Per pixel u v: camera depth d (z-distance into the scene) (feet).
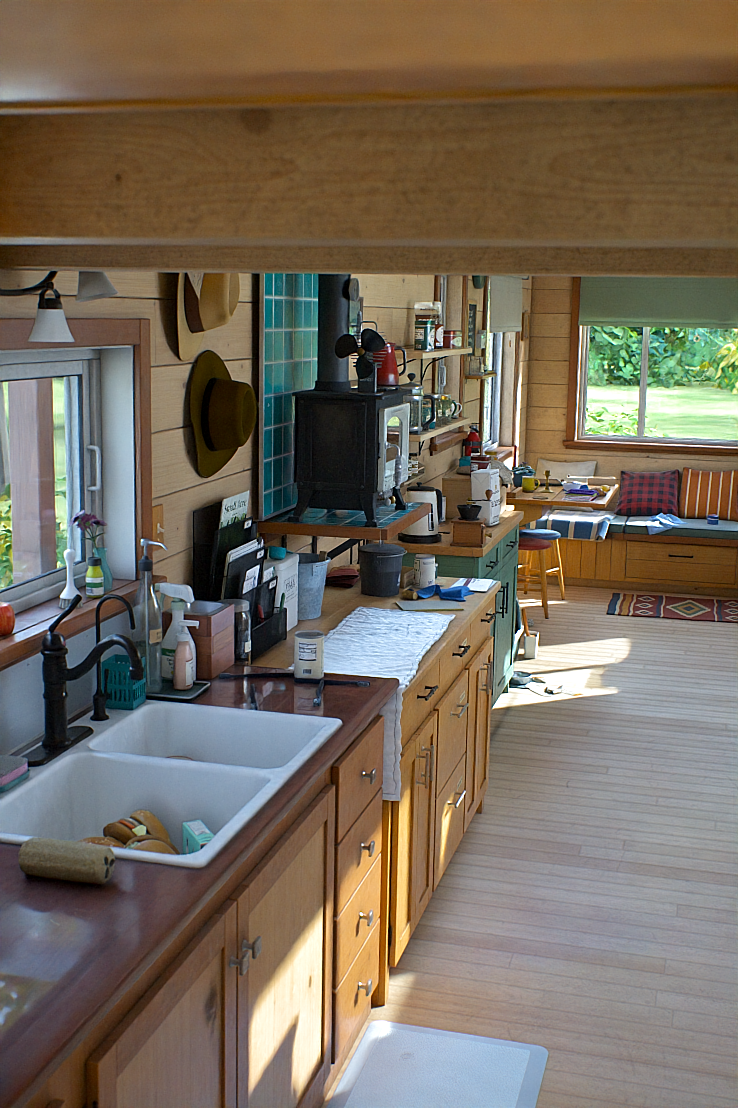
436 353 18.101
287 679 10.881
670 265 7.091
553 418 31.290
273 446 13.488
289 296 13.674
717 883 14.276
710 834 15.633
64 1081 5.840
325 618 13.661
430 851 12.850
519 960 12.487
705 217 3.910
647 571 29.276
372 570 14.705
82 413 10.385
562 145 3.983
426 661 12.038
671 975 12.254
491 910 13.527
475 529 17.535
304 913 9.147
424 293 20.204
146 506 10.726
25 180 4.459
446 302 23.120
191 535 11.841
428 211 4.121
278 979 8.662
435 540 17.811
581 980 12.131
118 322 10.022
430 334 18.086
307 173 4.202
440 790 13.146
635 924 13.273
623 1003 11.737
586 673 22.617
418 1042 10.983
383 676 11.442
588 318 30.589
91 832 8.922
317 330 14.678
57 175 4.426
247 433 12.027
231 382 11.827
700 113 3.866
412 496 17.740
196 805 8.714
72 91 2.786
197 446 11.652
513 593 20.894
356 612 13.751
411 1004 11.654
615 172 3.956
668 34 1.114
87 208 4.417
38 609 9.649
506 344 29.170
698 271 7.059
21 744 9.097
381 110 4.108
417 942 12.807
